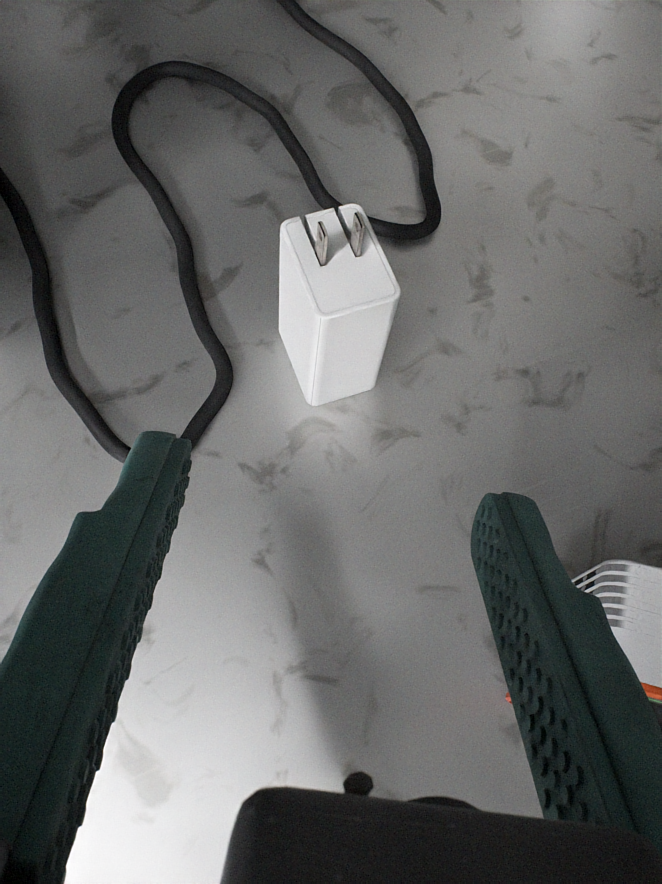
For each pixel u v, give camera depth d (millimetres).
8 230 331
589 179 368
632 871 51
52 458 293
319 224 241
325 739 262
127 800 250
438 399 316
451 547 292
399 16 401
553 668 118
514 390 320
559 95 388
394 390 316
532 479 305
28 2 384
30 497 286
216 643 271
